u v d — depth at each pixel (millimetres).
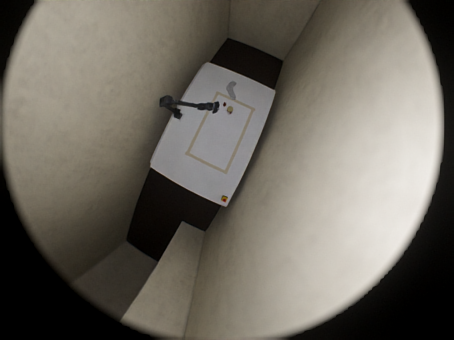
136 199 1955
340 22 508
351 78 413
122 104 1021
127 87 994
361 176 227
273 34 2136
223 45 2776
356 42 354
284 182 730
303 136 771
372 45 227
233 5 1839
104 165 981
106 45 558
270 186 882
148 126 1648
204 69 1804
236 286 324
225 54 2711
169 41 1207
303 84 1094
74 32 254
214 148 1572
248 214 932
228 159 1545
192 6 1122
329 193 341
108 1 330
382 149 171
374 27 172
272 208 678
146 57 1035
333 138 466
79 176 624
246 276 360
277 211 609
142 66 1051
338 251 131
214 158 1547
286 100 1467
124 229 1626
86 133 675
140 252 1630
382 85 199
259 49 2755
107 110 855
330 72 643
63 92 365
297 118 979
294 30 1771
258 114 1665
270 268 305
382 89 200
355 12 291
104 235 951
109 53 623
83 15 239
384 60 169
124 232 1633
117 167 1223
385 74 176
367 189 177
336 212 253
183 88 2167
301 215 416
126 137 1259
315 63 927
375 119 231
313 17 1203
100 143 871
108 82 750
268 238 502
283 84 1919
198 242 1522
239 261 531
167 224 1936
